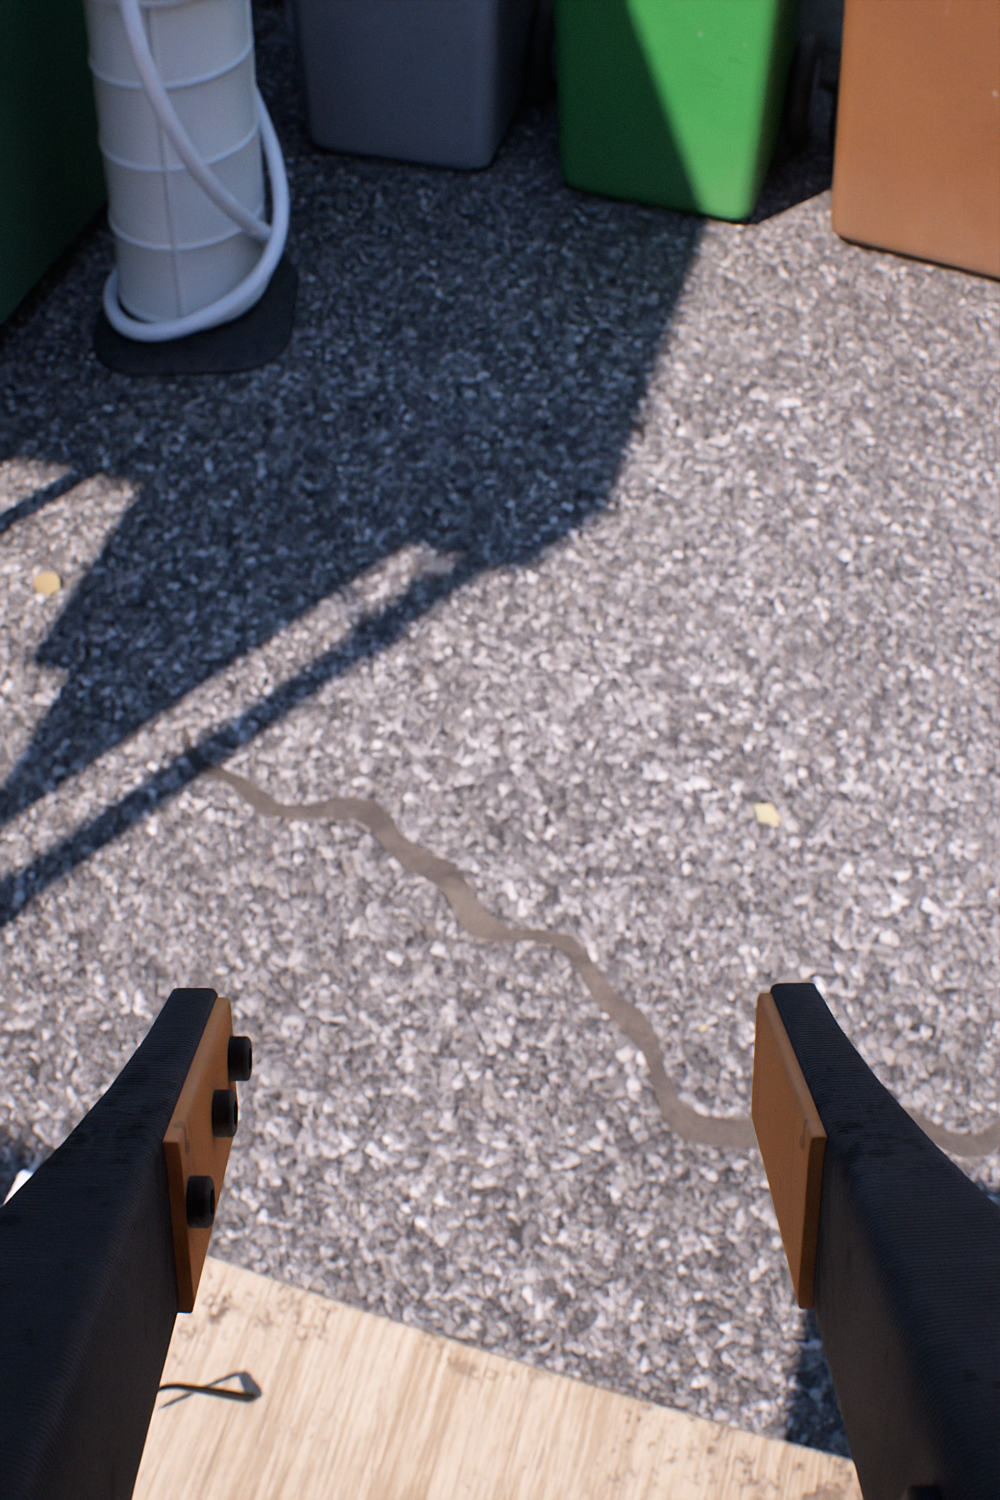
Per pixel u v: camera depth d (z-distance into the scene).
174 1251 0.105
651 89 2.707
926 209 2.688
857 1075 0.109
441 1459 0.575
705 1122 1.688
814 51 2.913
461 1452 0.577
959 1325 0.081
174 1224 0.105
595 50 2.691
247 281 2.487
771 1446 0.577
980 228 2.671
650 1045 1.751
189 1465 0.572
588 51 2.697
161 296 2.515
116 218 2.478
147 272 2.495
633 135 2.780
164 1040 0.116
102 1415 0.084
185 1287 0.106
